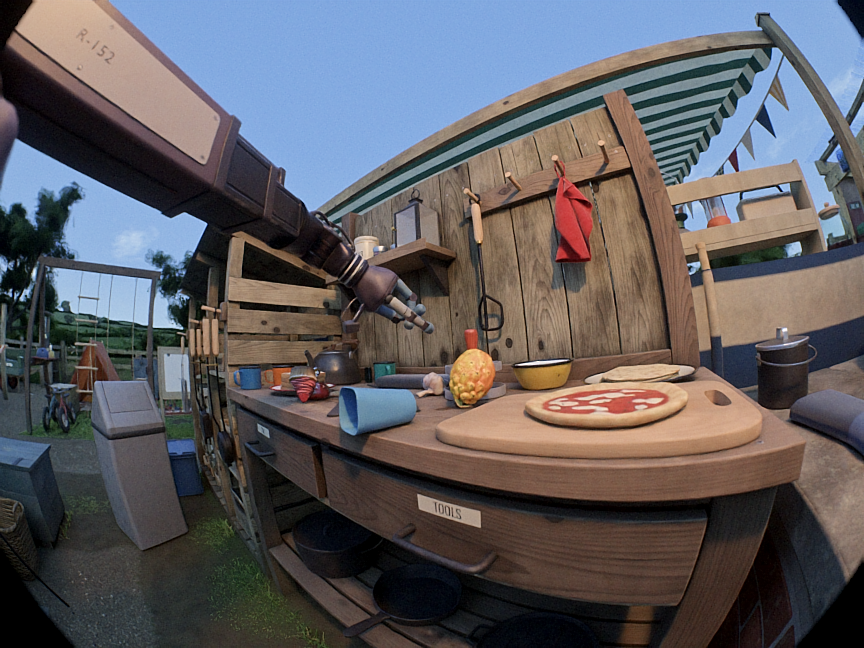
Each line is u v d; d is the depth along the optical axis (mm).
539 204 814
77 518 489
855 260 238
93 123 86
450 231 1008
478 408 420
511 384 754
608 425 231
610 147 682
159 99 134
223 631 404
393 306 518
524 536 237
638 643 245
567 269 753
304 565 691
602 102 1211
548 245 791
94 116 82
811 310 372
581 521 207
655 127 1348
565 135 766
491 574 249
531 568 224
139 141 128
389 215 1214
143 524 692
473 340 643
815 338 356
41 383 2582
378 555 796
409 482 340
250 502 853
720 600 93
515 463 244
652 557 156
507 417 347
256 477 811
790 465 91
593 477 199
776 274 466
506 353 845
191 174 187
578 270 733
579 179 721
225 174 226
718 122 1095
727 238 609
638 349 621
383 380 868
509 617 467
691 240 687
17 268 5560
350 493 410
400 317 579
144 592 377
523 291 829
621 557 174
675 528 152
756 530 103
